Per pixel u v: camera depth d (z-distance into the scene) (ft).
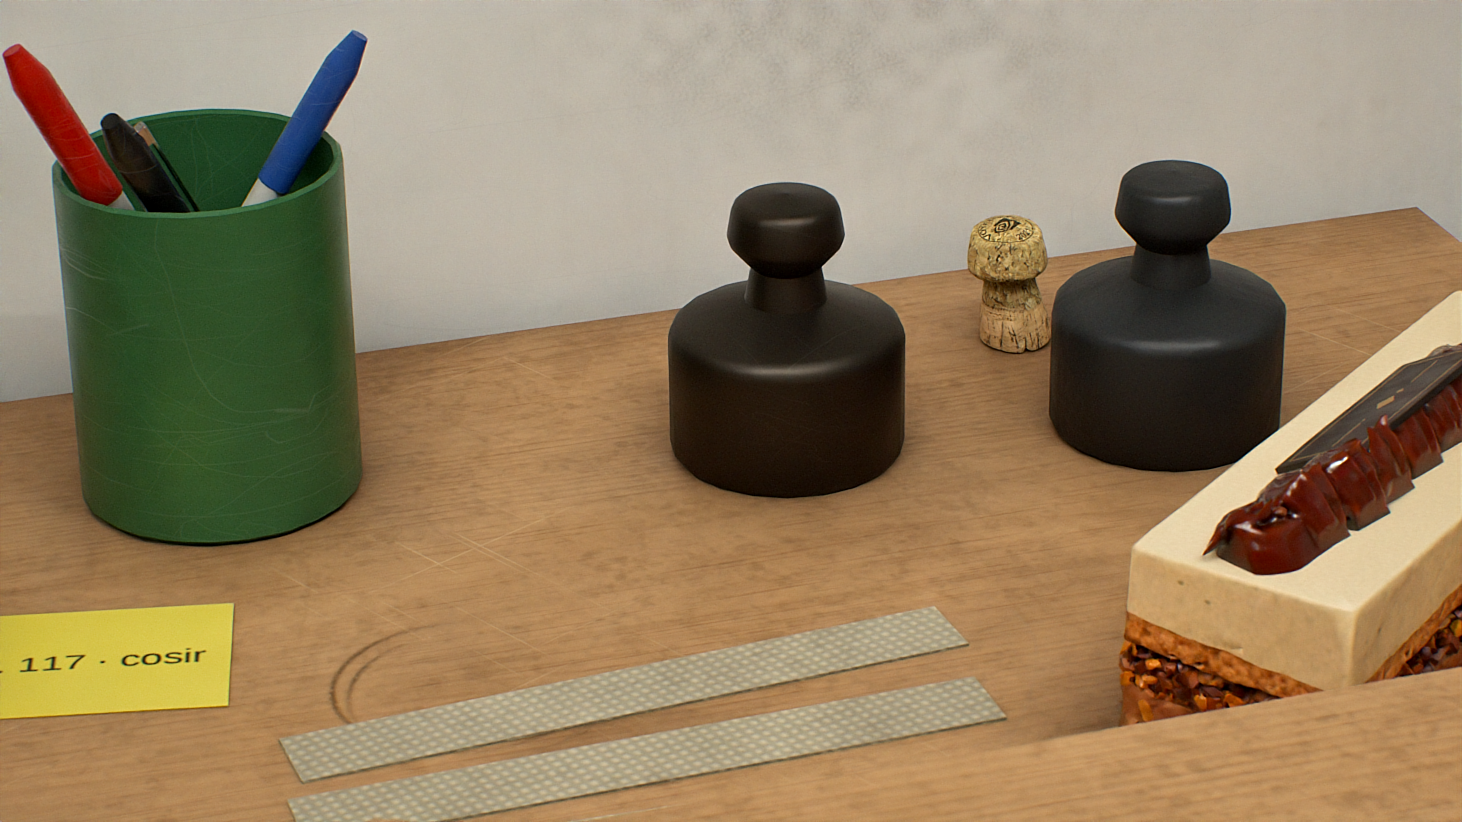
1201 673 2.877
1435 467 2.994
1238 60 3.965
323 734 3.047
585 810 2.941
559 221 3.800
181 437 3.306
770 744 3.024
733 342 3.404
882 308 3.479
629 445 3.535
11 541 3.370
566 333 3.771
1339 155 4.053
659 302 3.874
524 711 3.077
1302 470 2.871
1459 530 2.916
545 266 3.816
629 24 3.733
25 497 3.450
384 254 3.756
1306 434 3.052
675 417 3.471
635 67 3.755
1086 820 2.303
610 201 3.808
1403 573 2.839
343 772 2.993
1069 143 3.944
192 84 3.619
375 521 3.398
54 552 3.350
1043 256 3.678
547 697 3.098
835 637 3.185
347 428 3.404
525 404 3.620
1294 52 3.981
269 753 3.026
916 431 3.555
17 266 3.641
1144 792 2.332
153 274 3.238
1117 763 2.364
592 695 3.100
